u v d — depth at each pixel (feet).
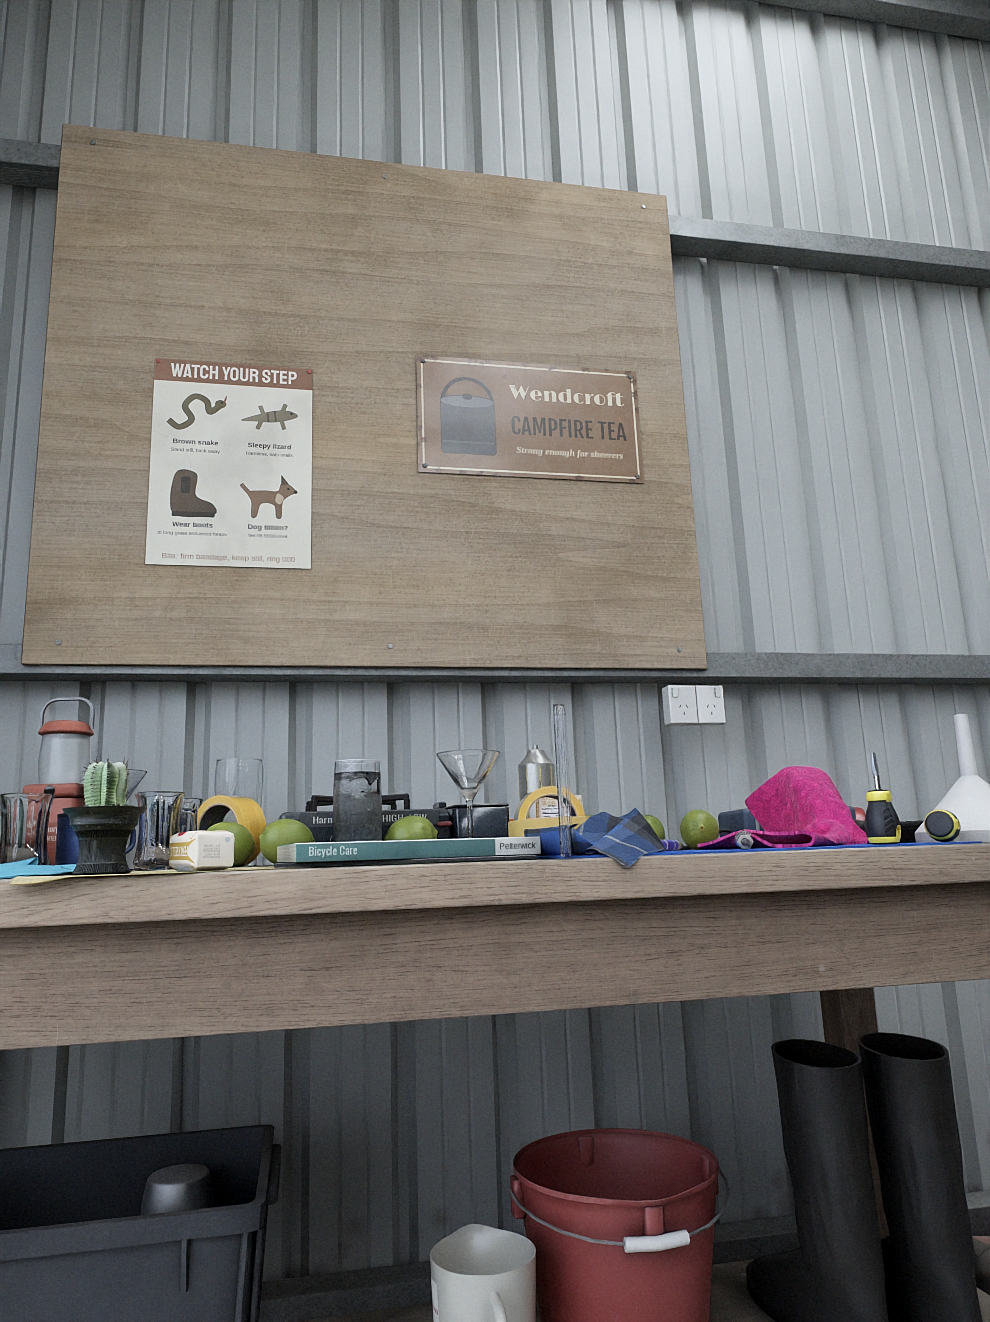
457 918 3.144
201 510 5.508
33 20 6.347
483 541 5.838
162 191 5.917
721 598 6.399
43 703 5.353
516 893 3.095
